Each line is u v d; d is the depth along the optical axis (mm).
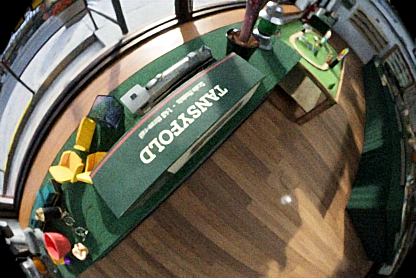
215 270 767
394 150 561
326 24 1102
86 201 319
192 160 398
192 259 780
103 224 310
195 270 754
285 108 1177
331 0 1586
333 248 852
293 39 845
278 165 1028
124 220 327
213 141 418
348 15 1631
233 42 399
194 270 753
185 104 286
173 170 318
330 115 1259
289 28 929
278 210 935
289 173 1021
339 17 2020
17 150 630
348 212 930
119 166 239
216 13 634
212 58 466
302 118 1060
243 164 1001
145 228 806
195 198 905
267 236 873
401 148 445
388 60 1268
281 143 1079
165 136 264
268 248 846
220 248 824
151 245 775
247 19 326
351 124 1303
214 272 761
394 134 613
